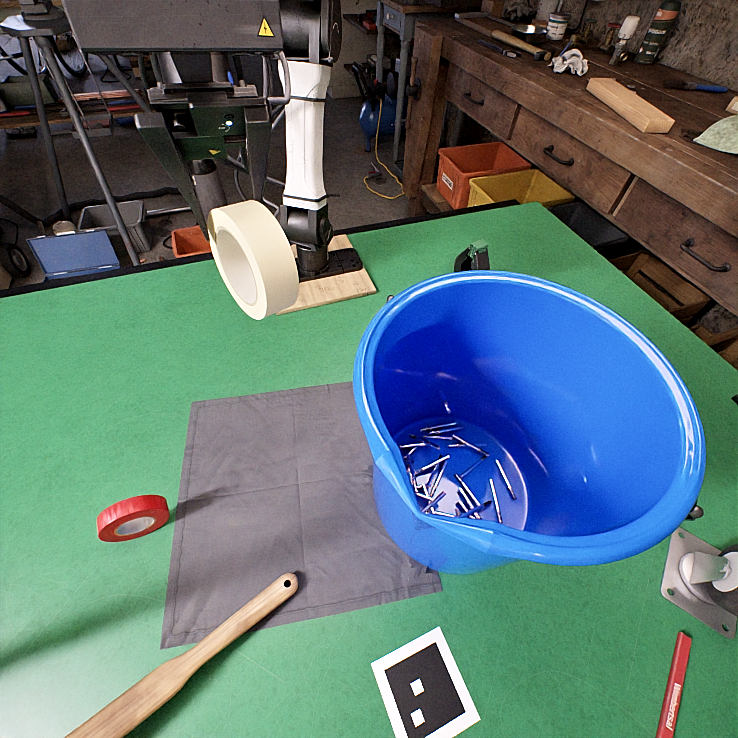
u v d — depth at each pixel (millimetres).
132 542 456
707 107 1082
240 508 484
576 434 407
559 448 436
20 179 2436
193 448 532
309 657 393
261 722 361
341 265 764
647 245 995
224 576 436
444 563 390
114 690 372
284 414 570
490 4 1657
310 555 452
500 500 493
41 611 410
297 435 549
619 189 1010
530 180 1821
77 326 670
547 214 948
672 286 1374
